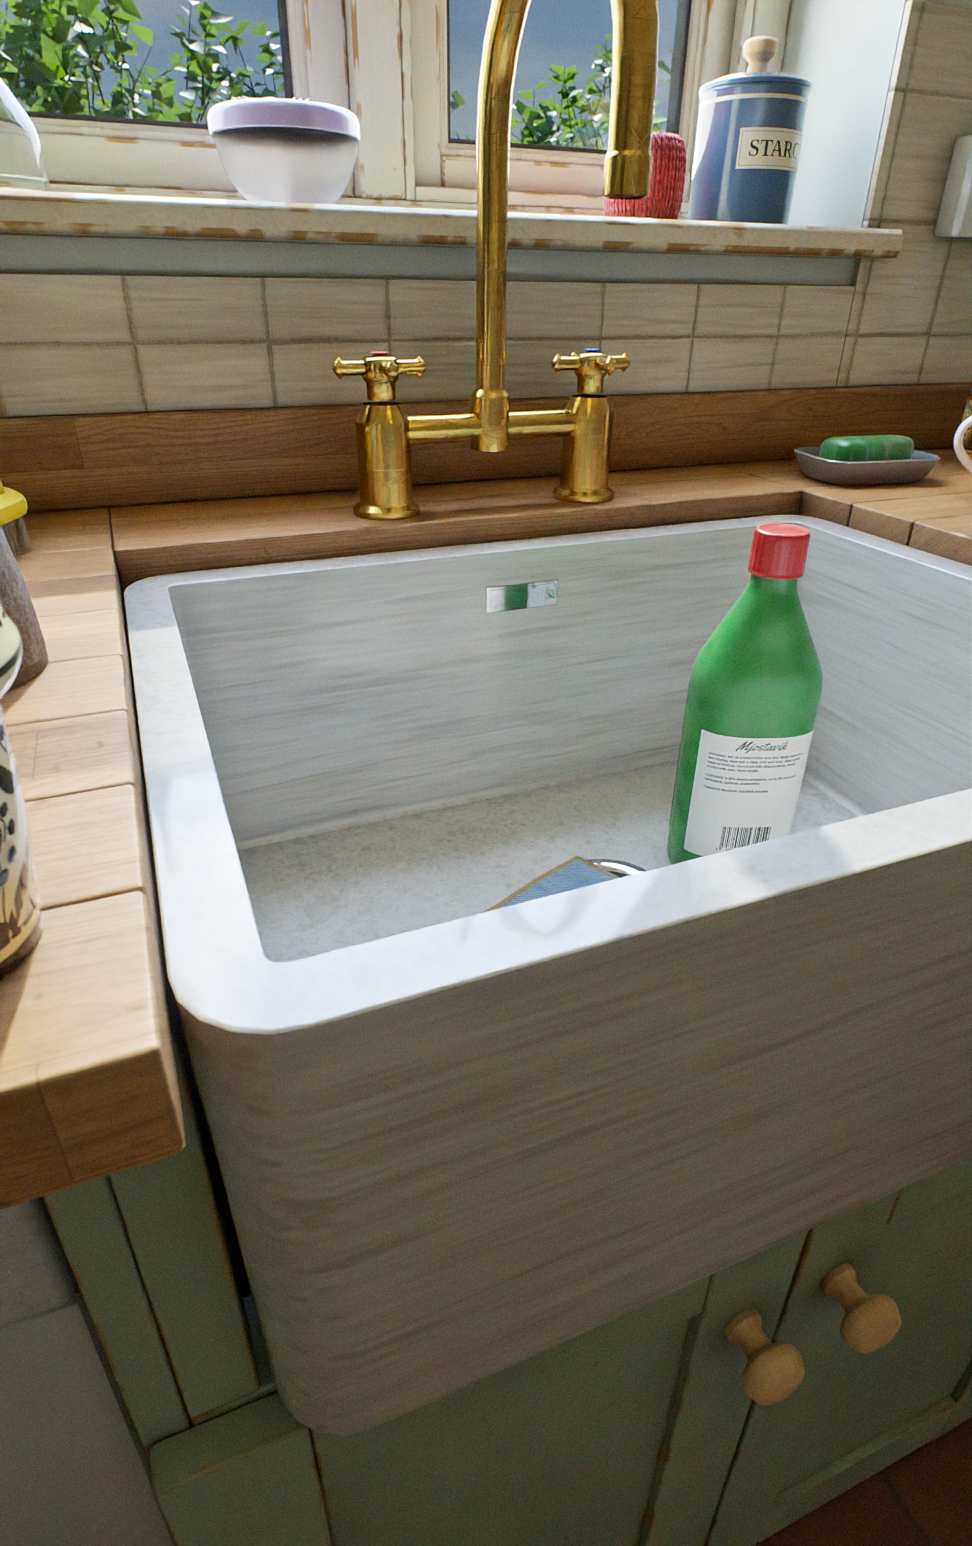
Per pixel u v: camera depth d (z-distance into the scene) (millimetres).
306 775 685
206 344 673
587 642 730
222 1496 366
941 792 661
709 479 820
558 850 688
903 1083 395
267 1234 284
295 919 609
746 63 889
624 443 837
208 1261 322
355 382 728
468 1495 483
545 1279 353
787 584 547
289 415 709
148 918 245
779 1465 659
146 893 258
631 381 823
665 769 806
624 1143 325
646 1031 295
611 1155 326
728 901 282
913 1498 858
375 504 663
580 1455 518
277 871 660
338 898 631
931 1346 695
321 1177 267
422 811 737
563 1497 539
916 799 684
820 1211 429
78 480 673
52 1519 388
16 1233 295
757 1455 626
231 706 634
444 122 833
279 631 623
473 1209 307
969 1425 914
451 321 735
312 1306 303
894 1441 761
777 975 310
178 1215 304
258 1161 262
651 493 760
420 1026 250
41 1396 345
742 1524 697
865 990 340
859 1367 648
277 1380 354
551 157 883
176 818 323
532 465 812
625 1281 383
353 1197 277
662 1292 403
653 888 288
